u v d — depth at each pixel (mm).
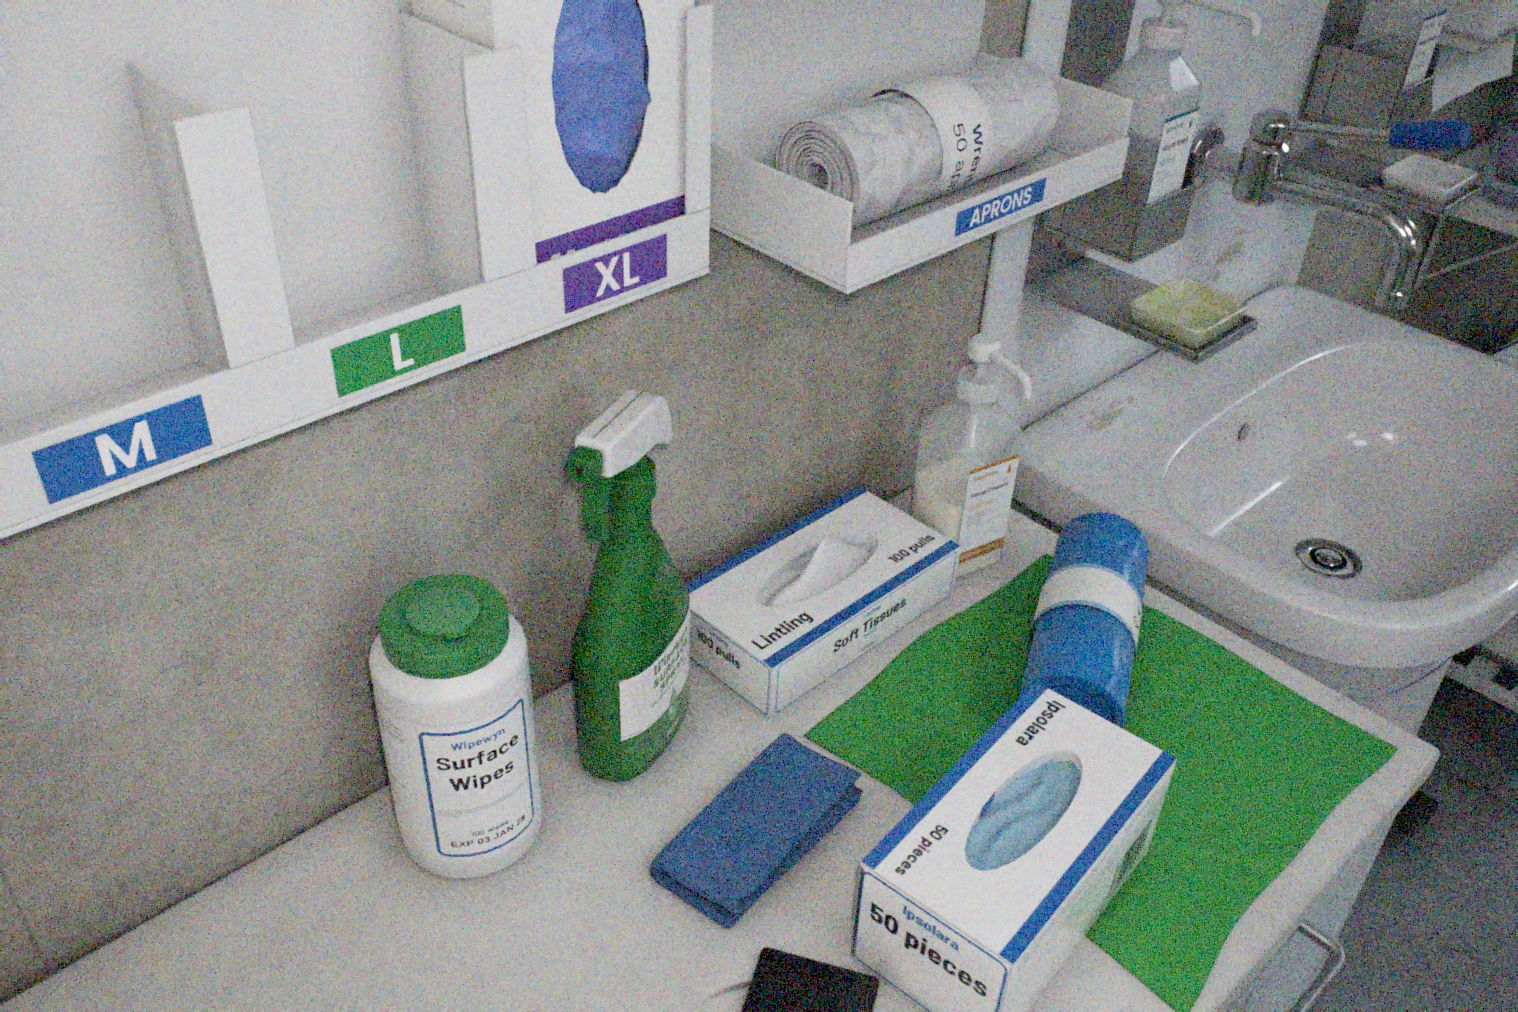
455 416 780
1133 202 1047
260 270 559
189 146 515
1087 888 743
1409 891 1899
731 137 830
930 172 815
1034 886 717
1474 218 1763
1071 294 1140
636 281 715
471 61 584
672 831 854
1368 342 1441
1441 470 1445
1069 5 1013
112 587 673
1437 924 1854
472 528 832
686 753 910
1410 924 1853
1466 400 1420
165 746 742
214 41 583
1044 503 1223
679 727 923
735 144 836
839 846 849
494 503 835
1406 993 1762
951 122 819
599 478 750
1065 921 733
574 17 620
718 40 787
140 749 731
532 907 803
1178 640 1022
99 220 583
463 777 761
